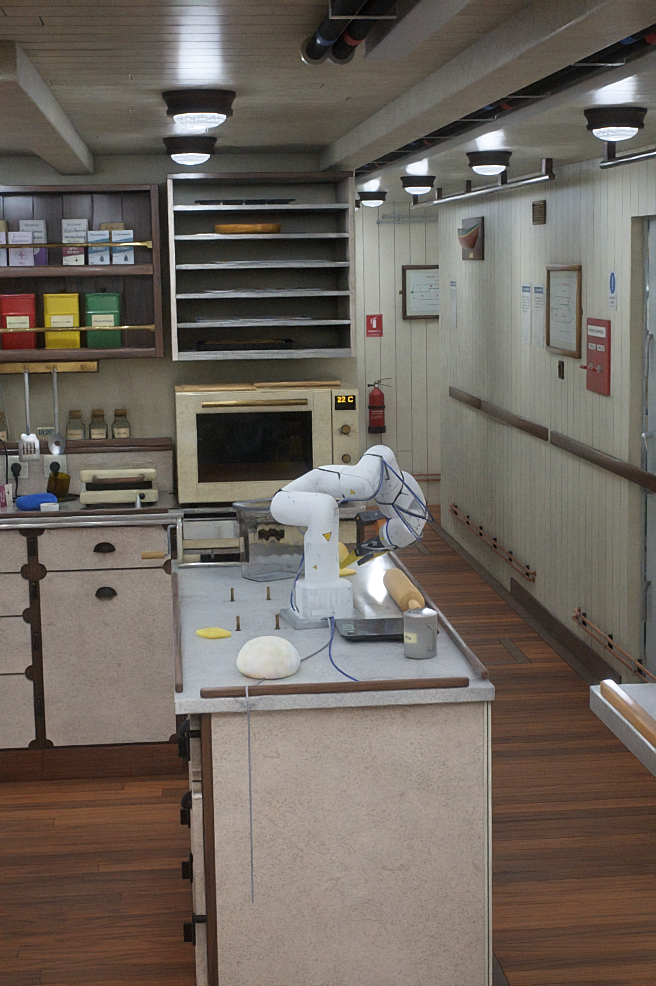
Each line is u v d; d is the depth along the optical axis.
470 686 3.289
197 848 3.323
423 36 2.639
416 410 11.901
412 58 3.299
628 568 6.500
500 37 2.846
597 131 4.531
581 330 7.118
